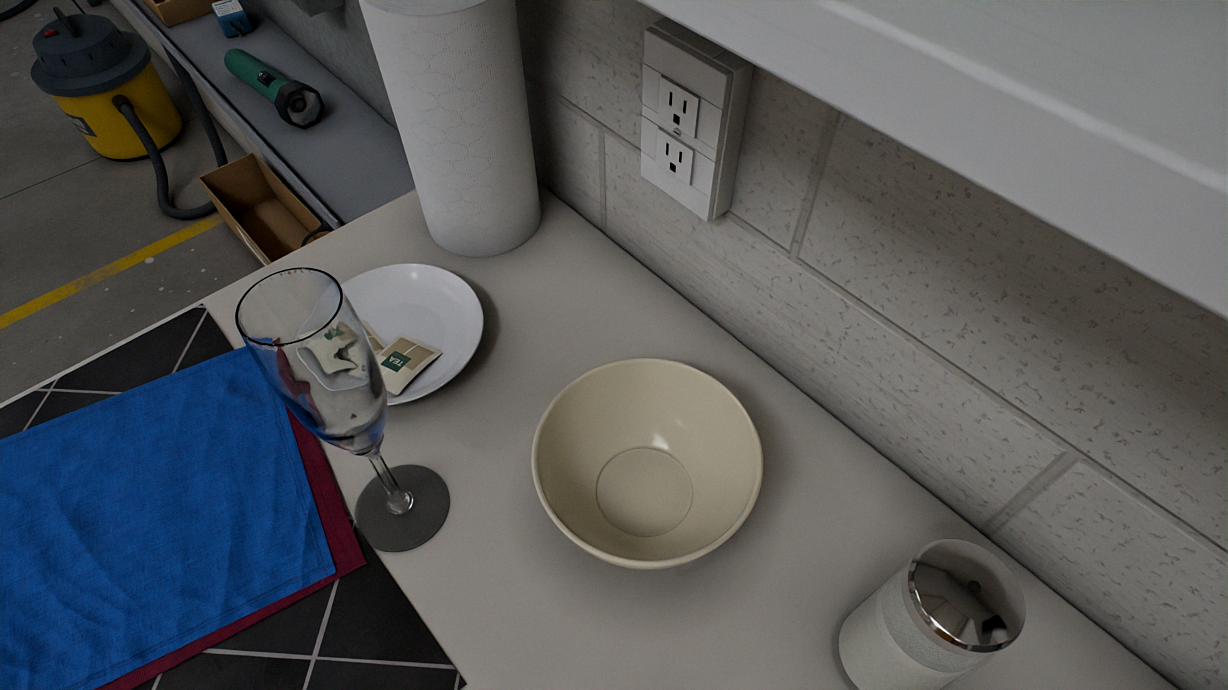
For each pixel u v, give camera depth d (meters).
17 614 0.451
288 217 1.996
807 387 0.550
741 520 0.416
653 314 0.601
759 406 0.544
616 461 0.508
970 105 0.118
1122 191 0.107
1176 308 0.304
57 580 0.464
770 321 0.539
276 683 0.428
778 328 0.536
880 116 0.132
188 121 2.286
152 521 0.489
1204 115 0.105
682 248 0.578
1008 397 0.402
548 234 0.662
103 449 0.524
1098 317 0.333
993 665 0.429
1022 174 0.117
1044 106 0.109
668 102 0.449
